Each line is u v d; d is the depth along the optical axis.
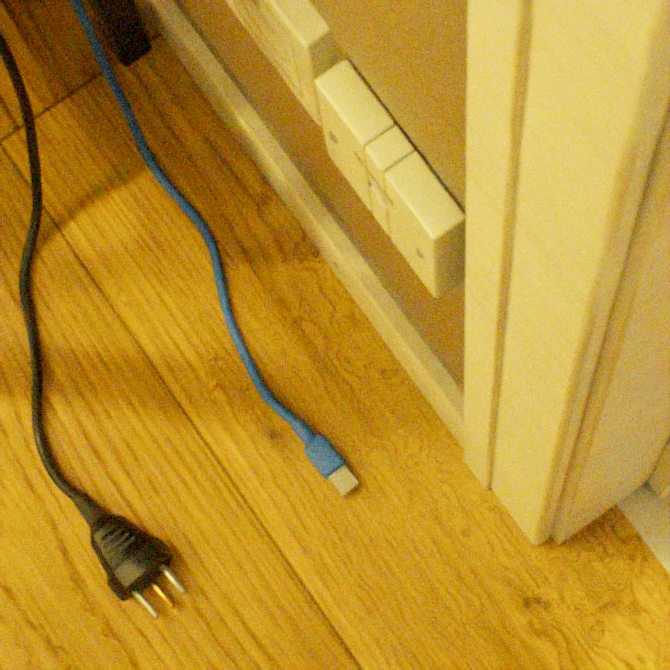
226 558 1.040
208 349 1.071
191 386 1.066
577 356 0.647
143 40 1.098
